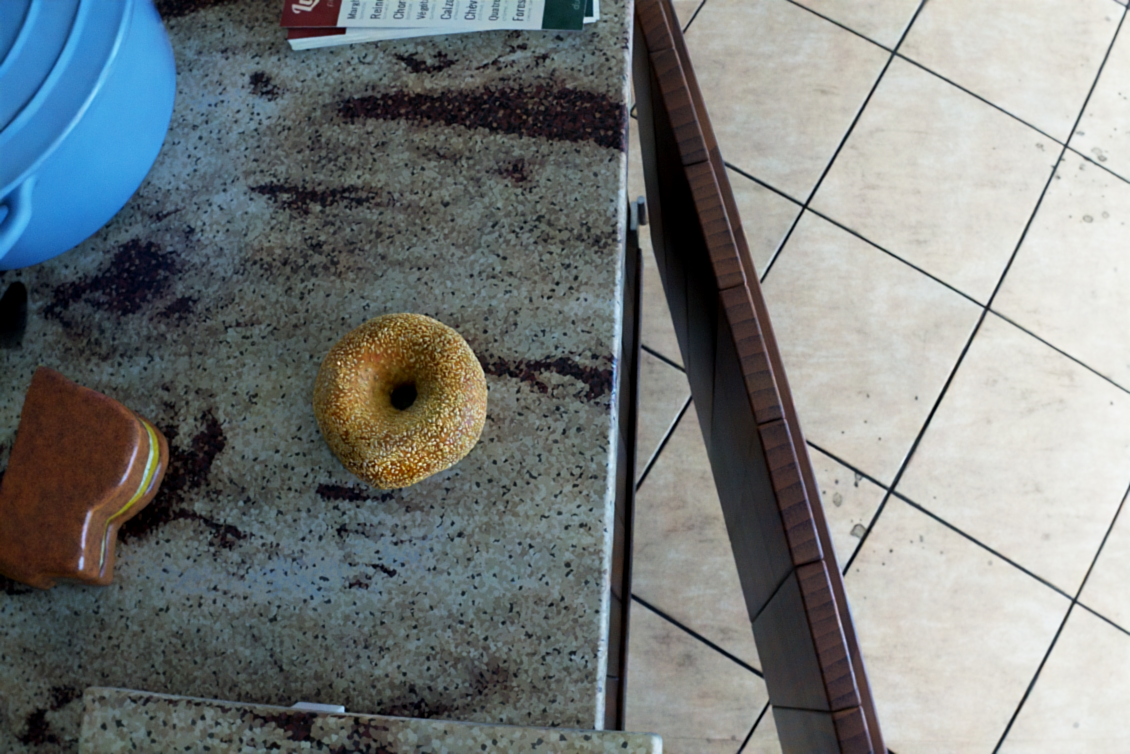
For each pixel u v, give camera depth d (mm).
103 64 637
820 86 1727
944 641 1498
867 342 1616
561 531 668
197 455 706
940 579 1520
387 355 667
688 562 1566
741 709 1507
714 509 1580
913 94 1707
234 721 461
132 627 682
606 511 669
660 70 871
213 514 694
